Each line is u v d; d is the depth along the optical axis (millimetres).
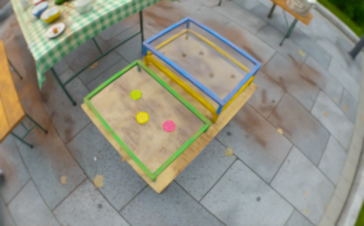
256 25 2004
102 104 803
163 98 919
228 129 1390
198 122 808
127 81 945
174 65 809
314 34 2156
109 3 844
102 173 1166
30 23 770
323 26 2347
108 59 1580
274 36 1956
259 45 1840
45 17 758
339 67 1923
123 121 850
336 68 1899
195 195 1168
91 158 1200
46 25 757
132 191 1140
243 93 976
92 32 822
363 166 1222
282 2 1563
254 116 1458
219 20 1956
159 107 822
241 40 1839
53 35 699
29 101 1327
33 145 1172
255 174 1257
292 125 1457
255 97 1539
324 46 2068
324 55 1970
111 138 809
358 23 2585
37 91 1377
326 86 1720
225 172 1251
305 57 1875
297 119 1489
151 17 1879
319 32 2218
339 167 1317
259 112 1478
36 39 709
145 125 852
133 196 1126
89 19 778
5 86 874
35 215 946
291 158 1328
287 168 1290
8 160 1075
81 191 1093
